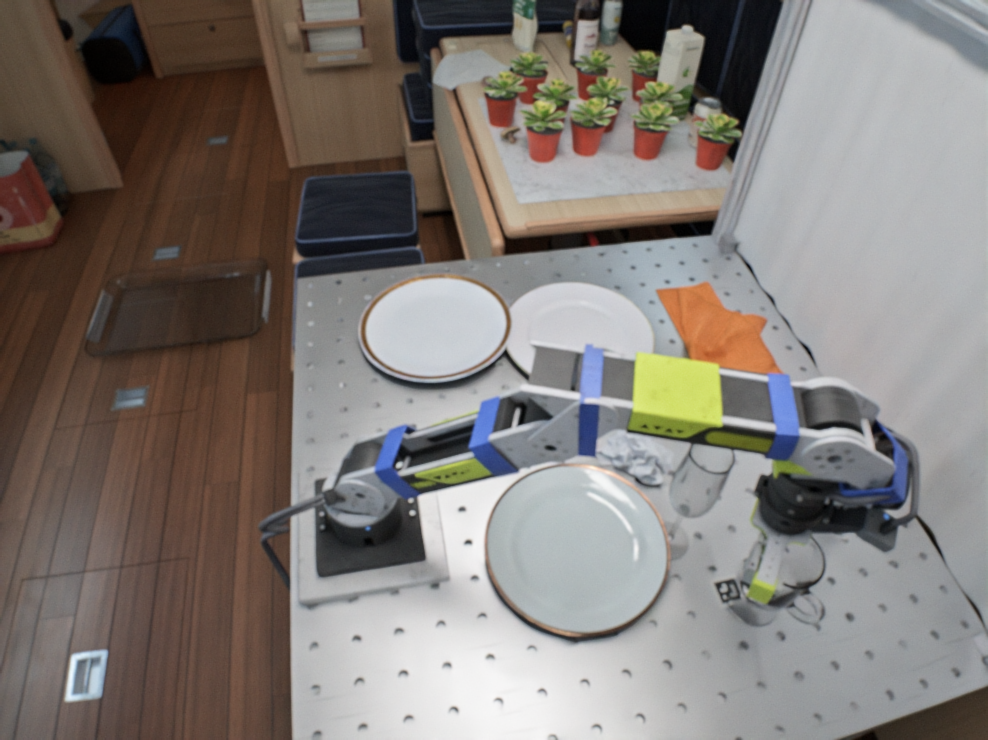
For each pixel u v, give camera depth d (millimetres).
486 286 1152
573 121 1459
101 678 1335
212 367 1981
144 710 1298
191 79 3440
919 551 845
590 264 1246
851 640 760
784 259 1142
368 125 2739
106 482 1681
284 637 1429
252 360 2007
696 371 543
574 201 1366
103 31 3246
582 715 698
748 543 850
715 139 1378
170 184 2692
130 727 1271
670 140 1570
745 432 508
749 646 755
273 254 2374
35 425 1798
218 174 2752
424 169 2351
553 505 874
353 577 782
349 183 1929
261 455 1766
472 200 1512
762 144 1138
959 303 766
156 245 2397
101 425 1810
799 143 1052
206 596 1483
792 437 501
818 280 1046
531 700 708
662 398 521
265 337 2078
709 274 1240
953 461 803
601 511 870
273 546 1582
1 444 1745
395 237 1777
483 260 1243
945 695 712
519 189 1387
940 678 726
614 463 922
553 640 756
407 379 1029
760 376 544
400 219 1814
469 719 691
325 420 968
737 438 514
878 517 586
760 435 507
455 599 787
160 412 1852
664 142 1561
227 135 2993
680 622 774
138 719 1284
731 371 546
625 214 1324
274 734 1286
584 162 1477
